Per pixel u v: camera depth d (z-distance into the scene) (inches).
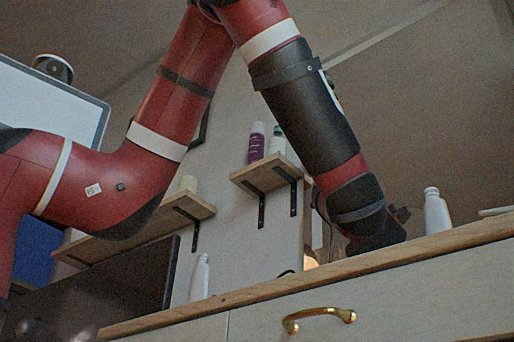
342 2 74.90
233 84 84.29
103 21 105.30
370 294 26.93
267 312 31.05
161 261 57.62
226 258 63.69
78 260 84.16
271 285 31.29
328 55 70.67
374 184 28.72
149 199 33.41
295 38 27.08
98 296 62.88
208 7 28.80
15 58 115.29
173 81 32.68
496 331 21.93
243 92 80.89
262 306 31.57
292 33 27.02
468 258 24.36
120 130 106.25
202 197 73.90
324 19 75.83
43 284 91.05
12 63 37.27
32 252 91.27
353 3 72.90
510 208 28.67
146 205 33.40
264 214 63.05
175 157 33.75
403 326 24.83
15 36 110.03
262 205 63.72
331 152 27.57
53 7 103.21
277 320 30.23
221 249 65.21
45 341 66.05
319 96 27.20
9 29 108.56
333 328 27.40
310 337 28.09
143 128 32.87
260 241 61.10
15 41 111.19
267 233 60.99
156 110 32.74
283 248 57.98
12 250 30.93
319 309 26.55
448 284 24.38
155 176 33.19
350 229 29.41
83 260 84.29
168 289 54.78
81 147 32.42
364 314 26.58
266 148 69.52
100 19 104.93
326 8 76.97
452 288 24.15
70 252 82.22
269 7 26.50
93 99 40.11
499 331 21.85
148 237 76.32
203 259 40.68
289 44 26.67
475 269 23.87
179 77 32.59
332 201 28.62
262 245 60.53
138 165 32.76
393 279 26.47
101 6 102.29
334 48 70.55
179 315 35.66
